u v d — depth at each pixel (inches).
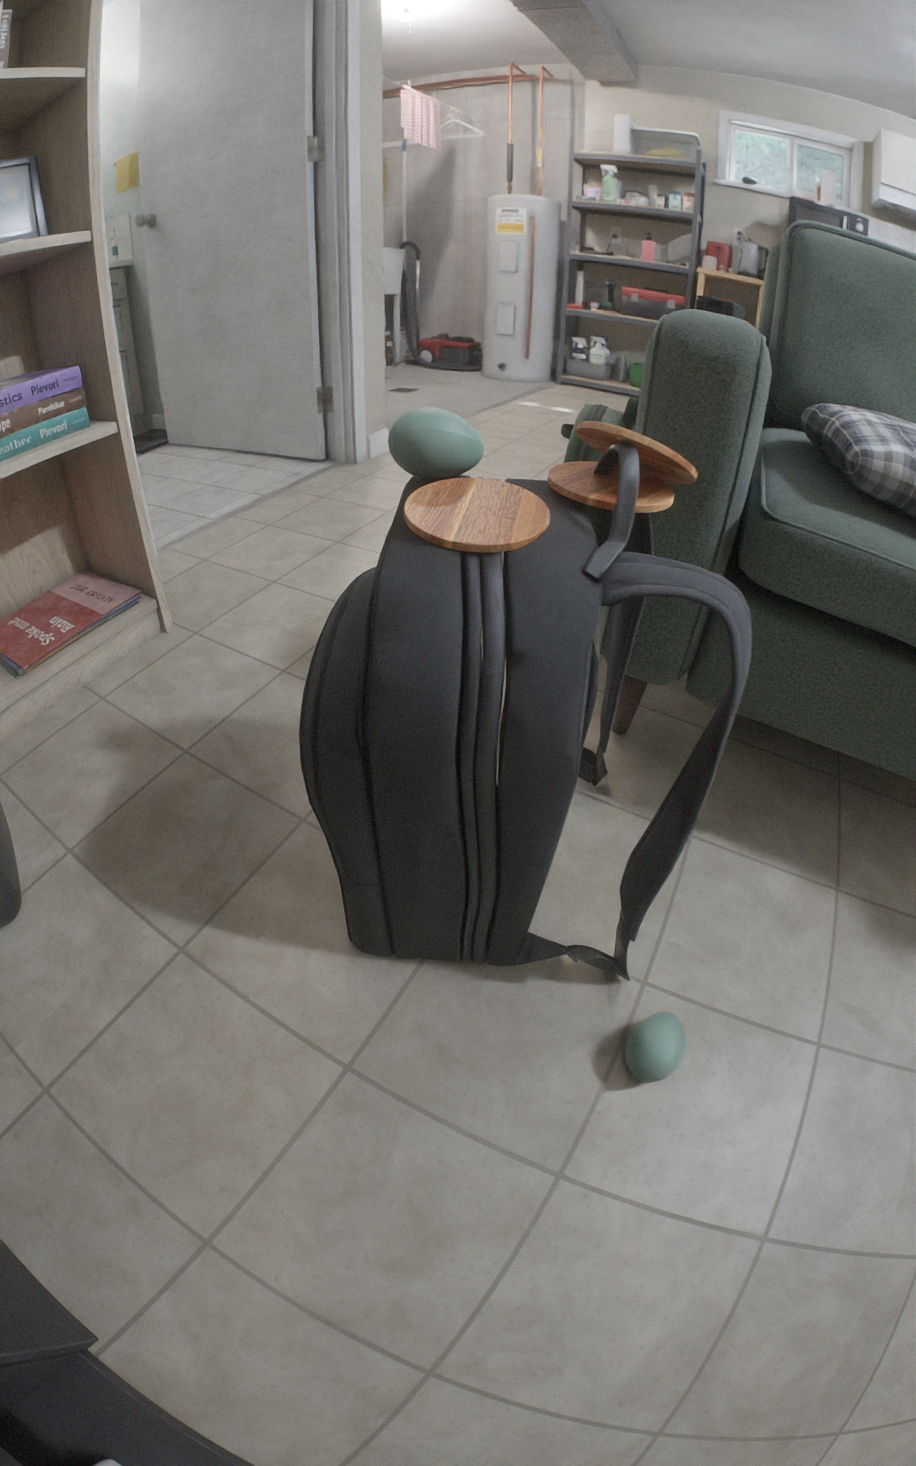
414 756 14.51
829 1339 6.43
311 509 61.03
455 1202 14.50
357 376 66.78
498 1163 15.64
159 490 68.60
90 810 28.43
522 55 85.28
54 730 33.37
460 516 14.75
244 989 21.23
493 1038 19.70
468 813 15.69
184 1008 20.31
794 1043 17.73
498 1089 17.99
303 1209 14.18
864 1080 15.47
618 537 13.96
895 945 20.27
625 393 127.03
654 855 17.09
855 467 18.55
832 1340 6.32
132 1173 14.43
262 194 54.53
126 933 22.85
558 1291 11.37
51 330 30.72
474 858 17.00
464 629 25.76
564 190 110.13
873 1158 12.49
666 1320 9.61
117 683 37.25
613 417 36.61
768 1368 6.41
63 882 24.66
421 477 17.64
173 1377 7.80
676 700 35.74
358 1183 15.10
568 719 13.27
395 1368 9.16
